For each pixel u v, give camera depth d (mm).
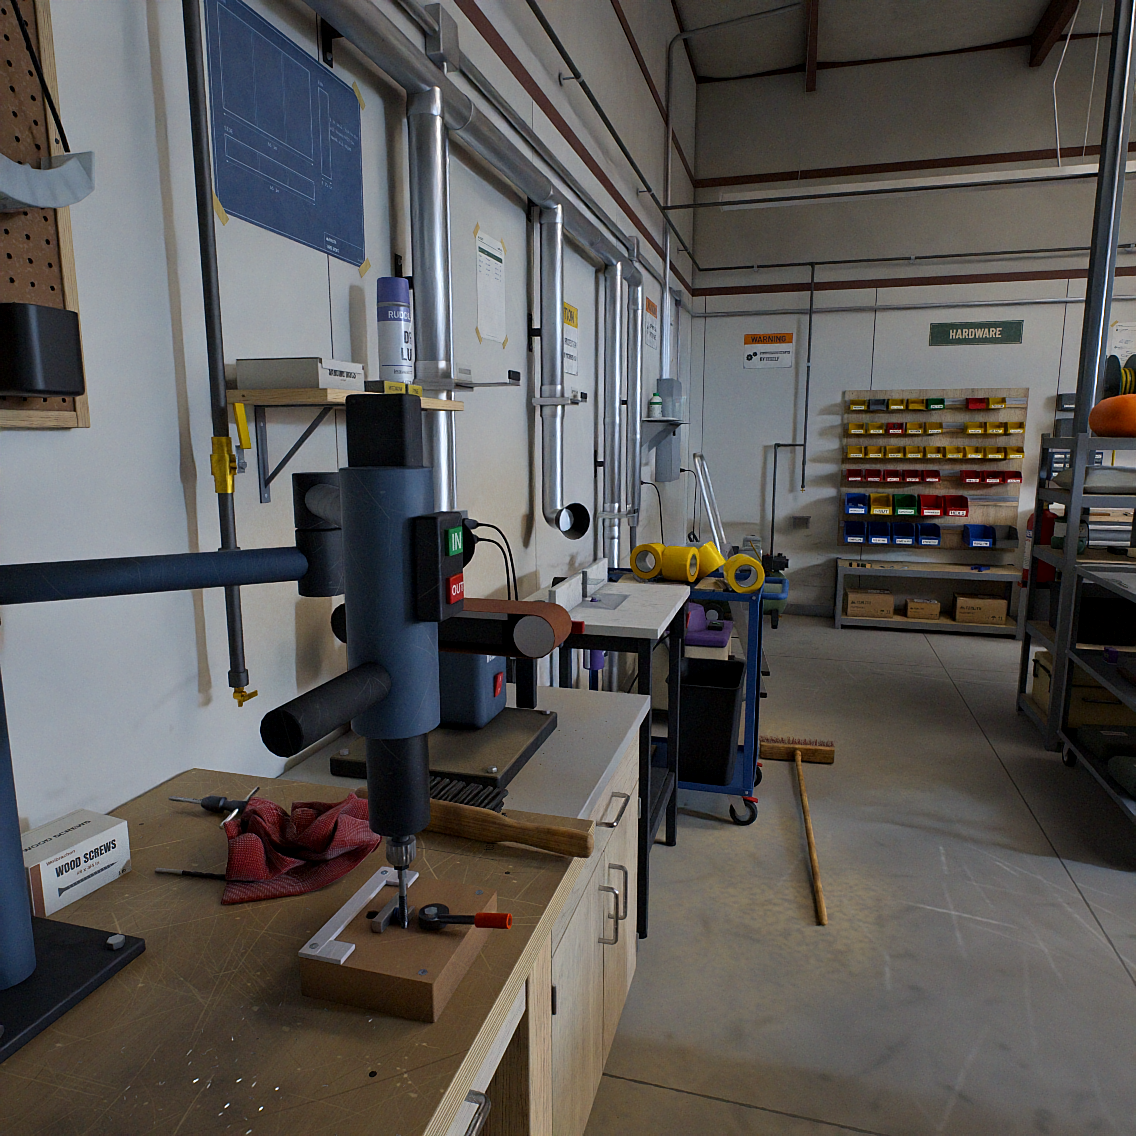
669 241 4921
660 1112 1691
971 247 5651
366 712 544
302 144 1422
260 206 1322
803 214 5911
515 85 2409
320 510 705
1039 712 3830
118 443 1070
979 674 4783
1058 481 3790
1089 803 3107
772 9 4961
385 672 532
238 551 768
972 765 3465
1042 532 4060
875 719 4027
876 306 5839
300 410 1453
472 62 2104
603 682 3662
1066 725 3461
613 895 1690
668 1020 1956
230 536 1187
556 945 1276
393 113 1725
